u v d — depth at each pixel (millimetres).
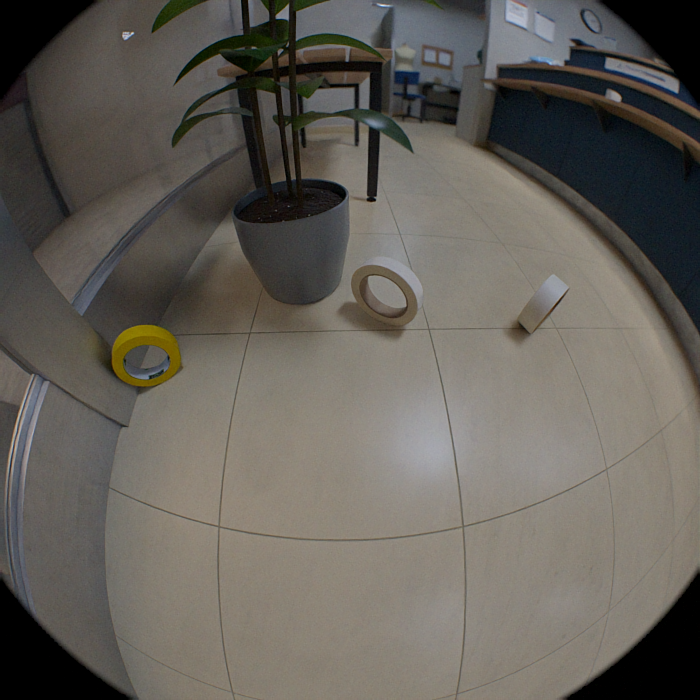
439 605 159
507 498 233
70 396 189
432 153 1211
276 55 169
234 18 305
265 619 149
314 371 351
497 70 987
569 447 258
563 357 353
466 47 1946
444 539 213
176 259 456
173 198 430
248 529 222
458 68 2382
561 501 213
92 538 142
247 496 247
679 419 212
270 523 229
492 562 184
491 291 451
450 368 350
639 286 524
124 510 205
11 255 78
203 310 428
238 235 324
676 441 185
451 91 2645
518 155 1272
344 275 474
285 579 187
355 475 267
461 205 703
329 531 226
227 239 580
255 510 238
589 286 484
